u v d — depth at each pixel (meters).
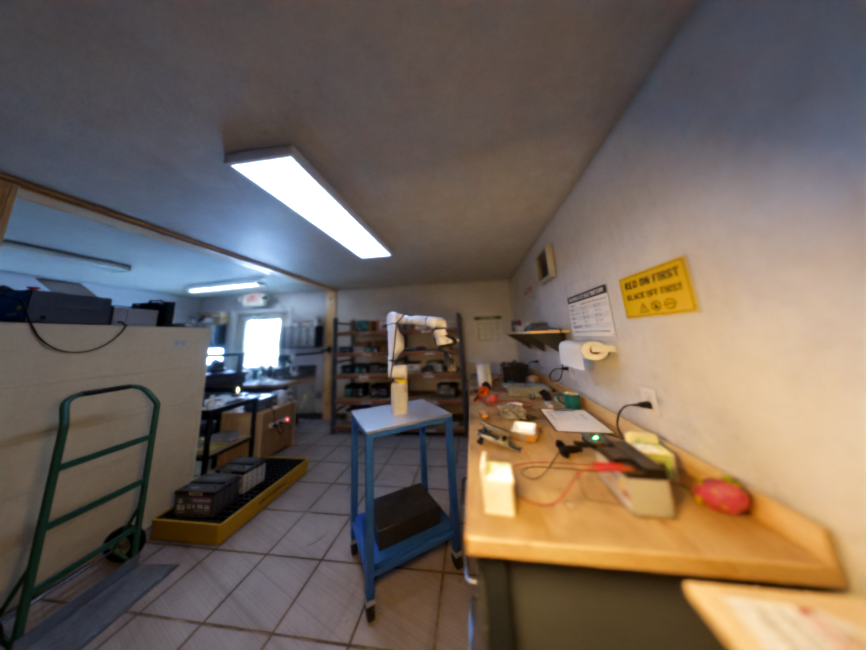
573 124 0.881
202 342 1.808
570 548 0.462
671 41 0.636
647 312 0.802
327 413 3.321
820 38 0.385
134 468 1.400
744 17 0.480
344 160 1.022
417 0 0.543
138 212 1.371
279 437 2.366
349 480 1.867
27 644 0.883
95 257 2.038
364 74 0.692
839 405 0.397
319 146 0.944
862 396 0.373
